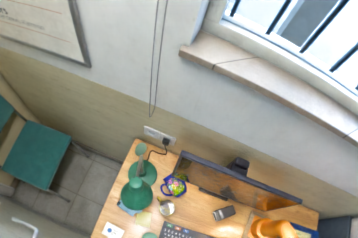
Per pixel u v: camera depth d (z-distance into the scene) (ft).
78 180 5.543
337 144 2.223
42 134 4.245
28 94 3.676
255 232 3.716
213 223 3.805
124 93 2.674
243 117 2.387
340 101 2.031
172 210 3.629
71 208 5.258
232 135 2.809
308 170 2.980
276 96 1.838
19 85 3.408
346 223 4.068
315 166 2.814
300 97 1.893
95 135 4.583
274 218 4.156
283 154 2.818
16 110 3.850
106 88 2.676
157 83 2.297
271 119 2.254
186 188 3.653
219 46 1.820
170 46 1.763
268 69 1.893
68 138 4.408
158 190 3.729
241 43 1.848
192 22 1.482
